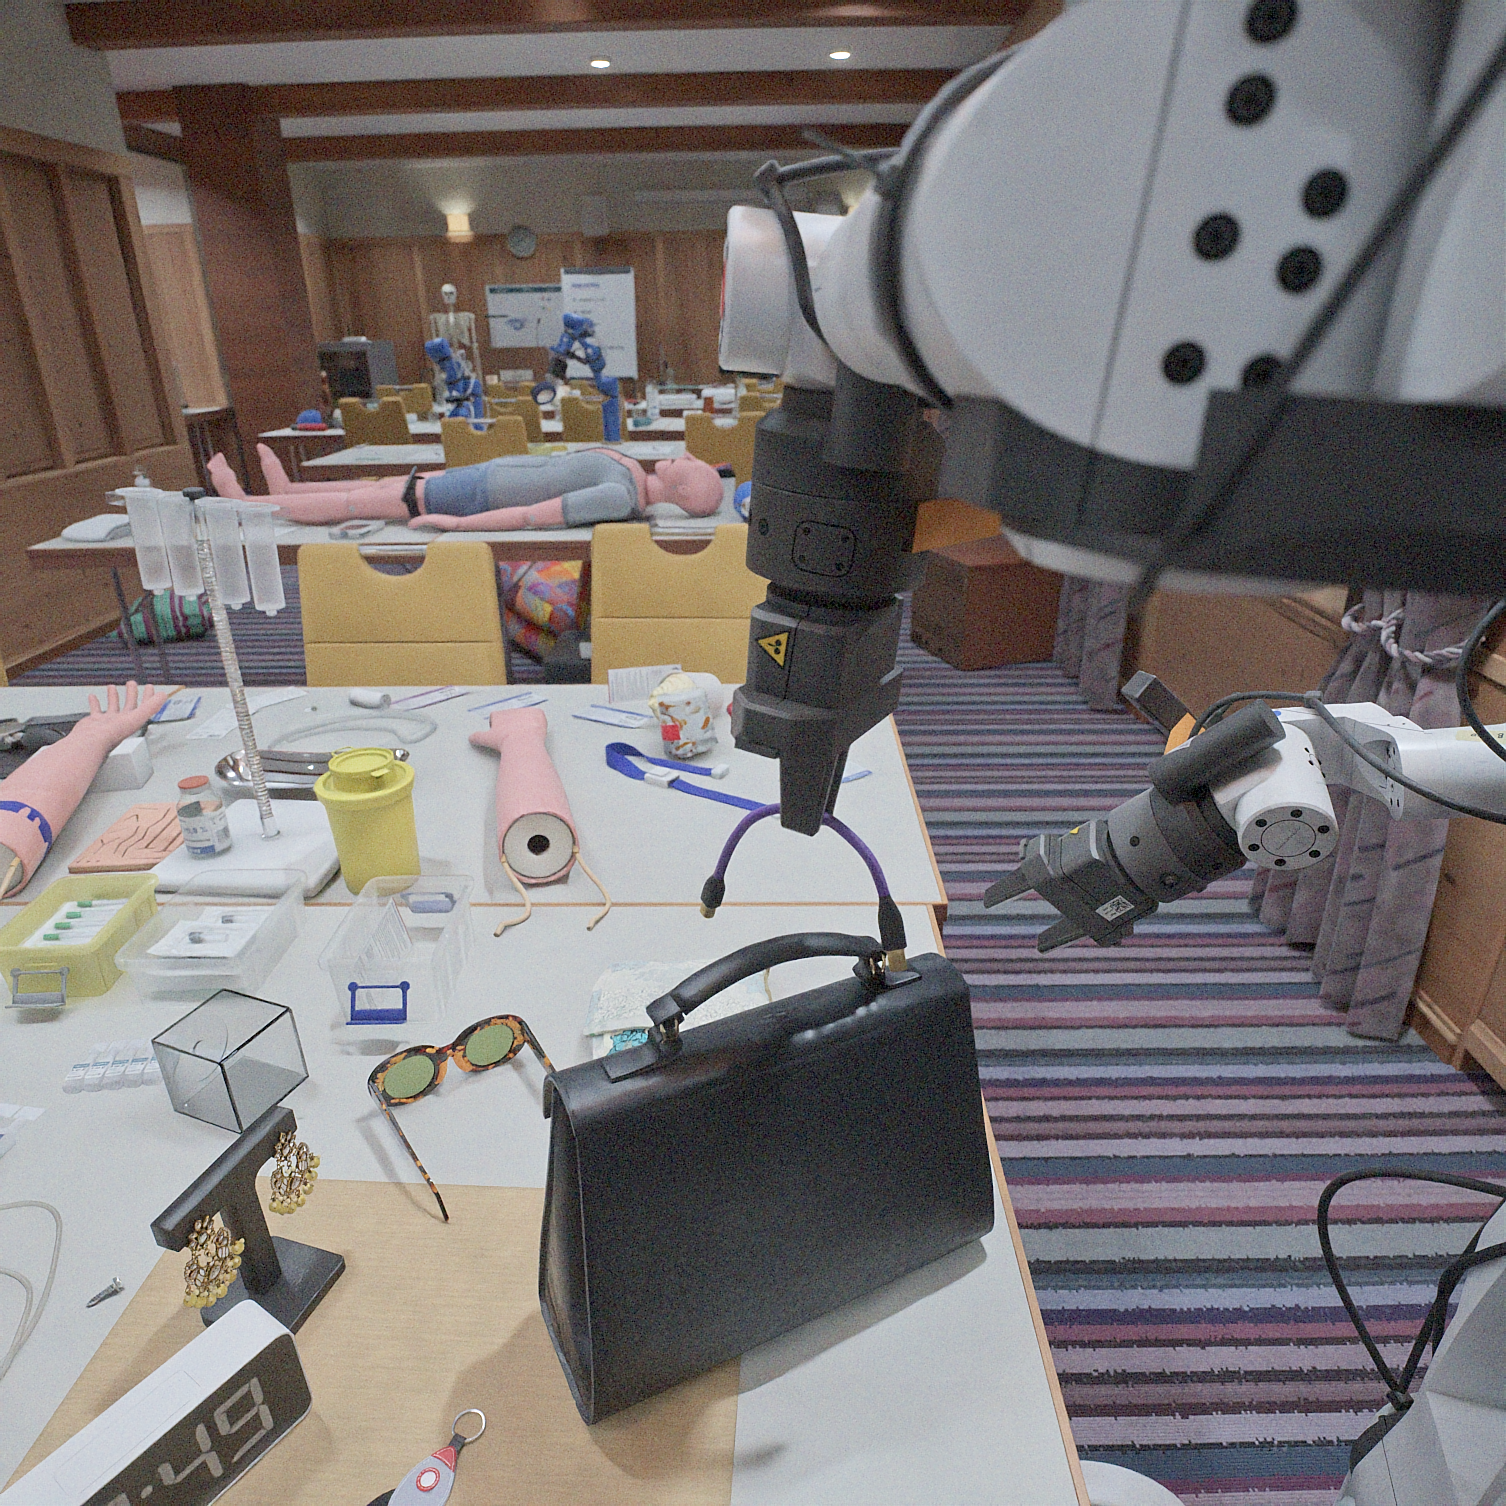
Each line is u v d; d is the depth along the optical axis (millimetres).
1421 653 1843
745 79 6124
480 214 9695
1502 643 1791
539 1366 625
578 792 1406
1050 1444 580
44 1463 495
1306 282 171
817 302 358
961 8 4452
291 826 1272
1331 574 175
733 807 1357
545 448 4981
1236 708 2863
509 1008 964
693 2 4457
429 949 1056
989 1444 581
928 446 434
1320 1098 1858
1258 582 192
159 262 8185
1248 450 169
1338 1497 727
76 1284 683
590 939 1071
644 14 4478
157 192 7972
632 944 1062
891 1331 649
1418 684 1825
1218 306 175
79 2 4474
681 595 2127
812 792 519
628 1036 859
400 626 1994
